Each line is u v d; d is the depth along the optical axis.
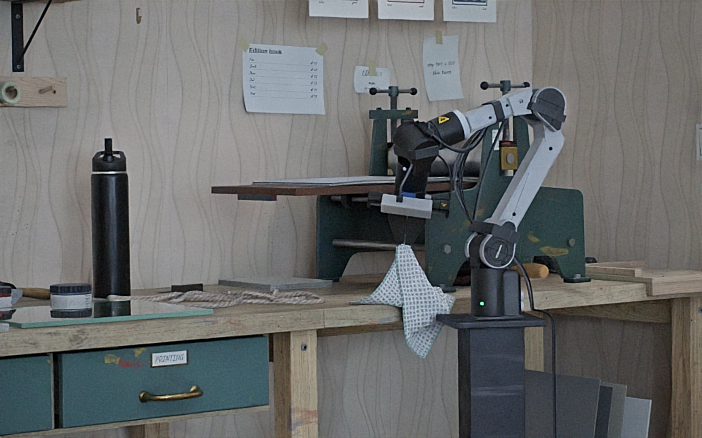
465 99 4.367
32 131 3.710
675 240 4.128
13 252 3.692
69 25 3.753
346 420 4.185
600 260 4.321
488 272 3.355
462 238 3.697
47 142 3.730
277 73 4.051
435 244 3.657
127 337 3.107
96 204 3.613
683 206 4.105
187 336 3.176
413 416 4.298
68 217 3.762
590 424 3.948
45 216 3.731
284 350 3.361
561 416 4.022
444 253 3.671
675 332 3.988
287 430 3.363
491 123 3.359
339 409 4.173
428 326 3.453
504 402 3.350
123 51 3.827
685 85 4.087
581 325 4.381
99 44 3.794
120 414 3.137
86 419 3.099
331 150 4.143
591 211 4.340
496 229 3.339
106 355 3.118
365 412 4.216
